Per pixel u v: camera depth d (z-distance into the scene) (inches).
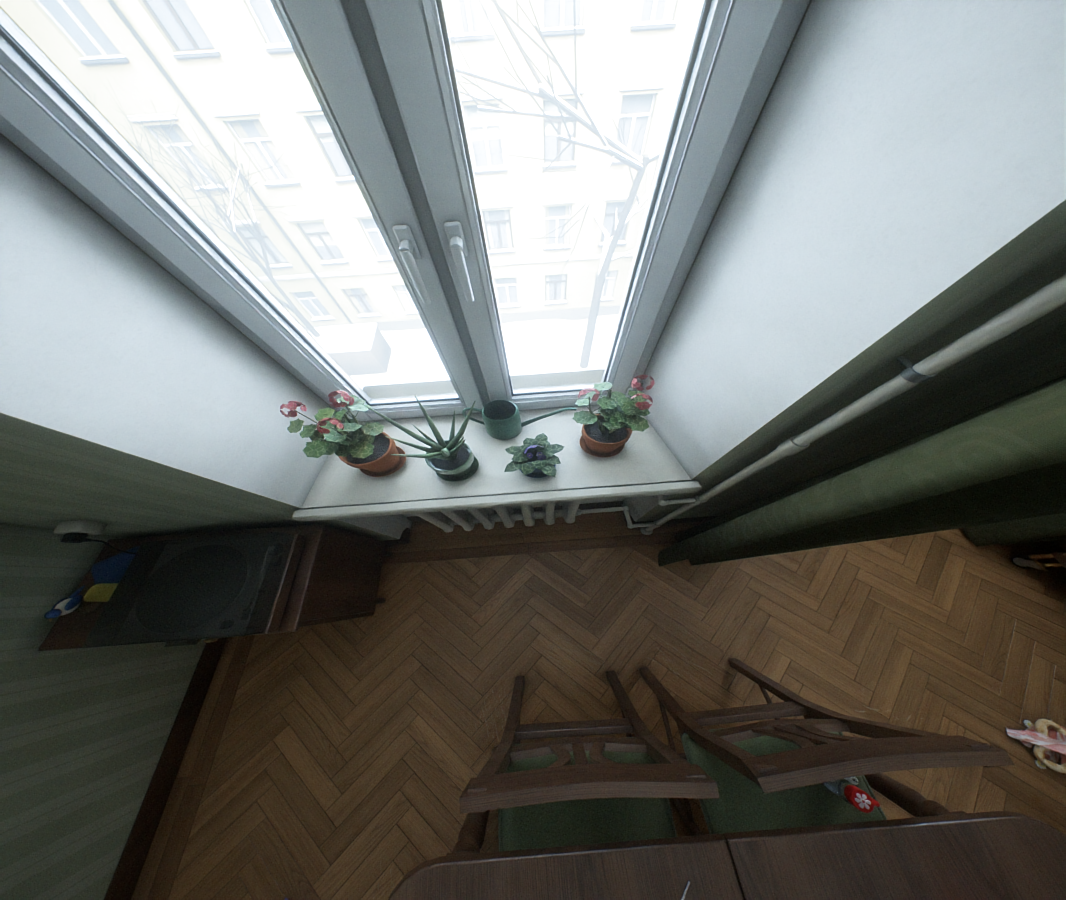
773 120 18.19
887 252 15.60
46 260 18.99
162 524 41.69
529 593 61.66
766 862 24.77
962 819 25.75
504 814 33.66
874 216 15.60
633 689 52.92
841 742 24.63
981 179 12.37
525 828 32.91
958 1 11.53
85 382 20.79
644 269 27.09
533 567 64.35
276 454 35.31
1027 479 18.05
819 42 15.30
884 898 23.64
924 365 17.23
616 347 36.40
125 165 18.84
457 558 65.86
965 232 13.17
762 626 57.30
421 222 22.83
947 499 21.74
